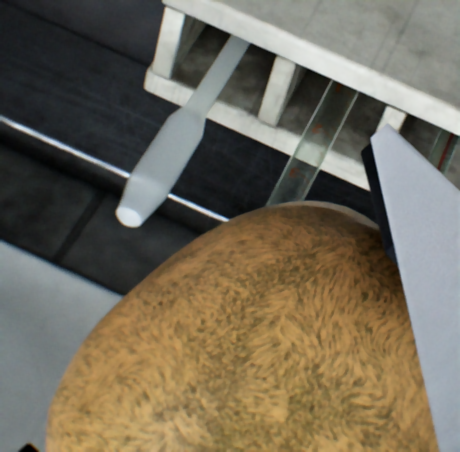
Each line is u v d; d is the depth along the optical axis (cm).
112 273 52.2
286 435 12.3
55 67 55.9
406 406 12.7
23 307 44.3
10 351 43.1
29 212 53.1
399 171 12.7
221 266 13.7
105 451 12.8
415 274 10.1
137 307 14.0
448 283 9.4
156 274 14.4
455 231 10.2
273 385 12.4
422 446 12.8
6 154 54.7
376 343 12.7
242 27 40.8
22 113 53.8
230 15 40.6
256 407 12.4
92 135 54.0
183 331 13.1
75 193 54.3
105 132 54.2
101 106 55.1
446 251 10.0
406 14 42.4
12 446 41.0
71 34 57.3
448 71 41.1
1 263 45.2
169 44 42.4
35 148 53.9
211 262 13.9
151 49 56.6
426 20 42.4
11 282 44.8
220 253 13.9
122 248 53.1
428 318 9.2
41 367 43.0
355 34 41.2
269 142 43.9
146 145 54.3
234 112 43.5
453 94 40.5
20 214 53.0
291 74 41.4
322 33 40.8
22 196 53.5
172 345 13.1
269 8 41.0
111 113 55.0
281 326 12.7
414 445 12.8
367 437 12.5
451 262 9.7
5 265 45.2
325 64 40.6
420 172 12.2
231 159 54.9
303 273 13.1
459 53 41.8
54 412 13.9
